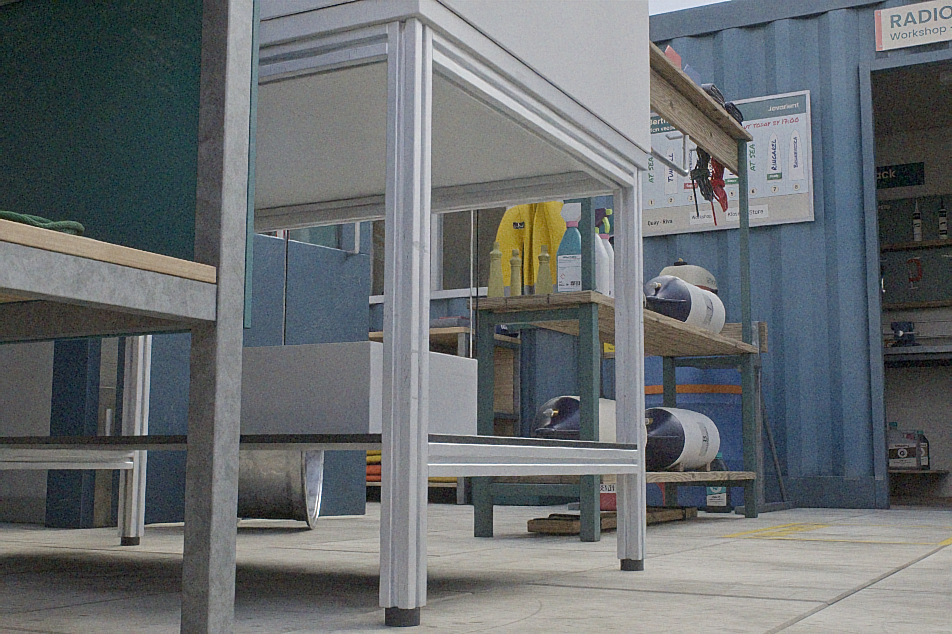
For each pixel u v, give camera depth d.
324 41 1.549
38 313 1.347
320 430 1.868
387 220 1.469
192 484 1.201
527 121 1.792
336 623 1.423
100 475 3.444
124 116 1.367
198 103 1.312
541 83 1.812
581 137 1.979
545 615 1.507
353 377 1.851
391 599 1.407
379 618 1.470
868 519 4.203
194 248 1.237
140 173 1.343
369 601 1.643
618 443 2.060
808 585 1.887
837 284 5.367
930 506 5.539
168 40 1.346
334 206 2.531
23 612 1.517
